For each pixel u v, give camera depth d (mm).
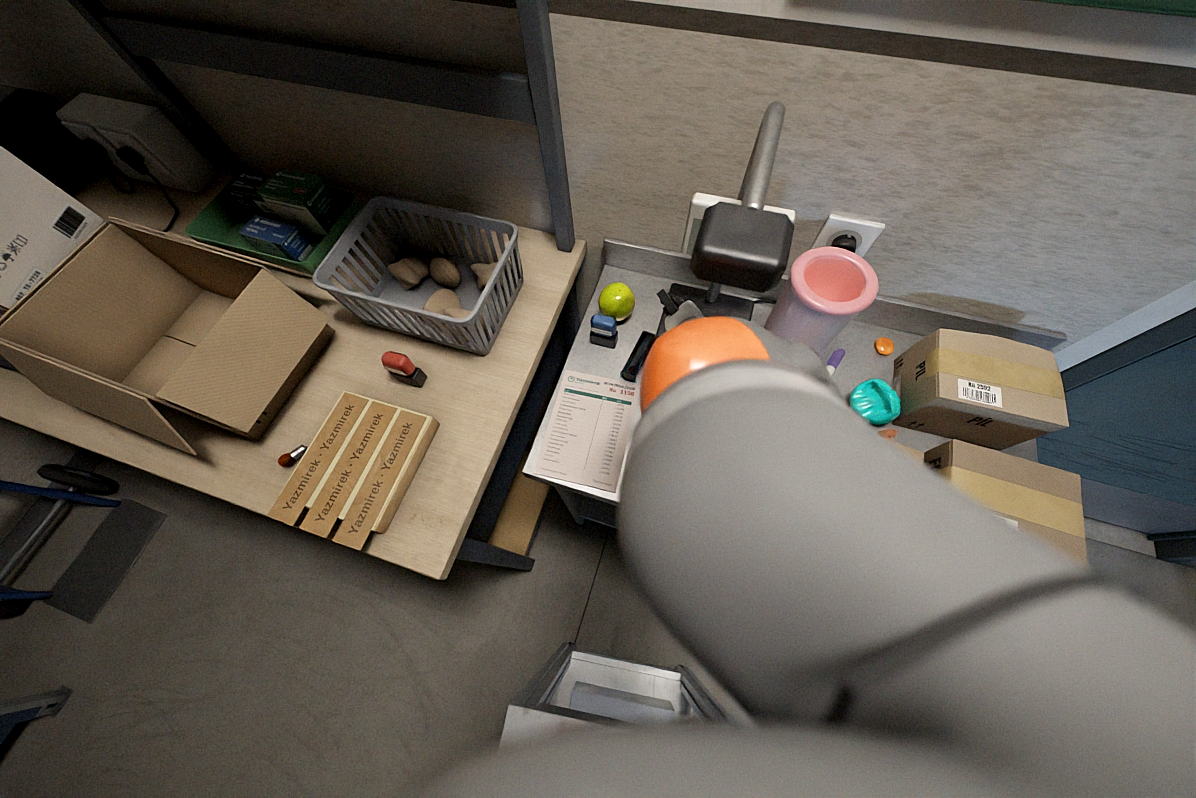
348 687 1300
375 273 805
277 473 692
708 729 67
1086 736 71
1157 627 89
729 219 404
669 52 533
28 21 818
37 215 762
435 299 764
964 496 128
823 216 666
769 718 140
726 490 149
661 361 342
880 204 621
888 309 772
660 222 776
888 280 734
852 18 453
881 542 117
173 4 688
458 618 1365
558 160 670
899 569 111
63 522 1545
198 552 1482
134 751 1256
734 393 184
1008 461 594
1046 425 613
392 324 799
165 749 1255
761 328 372
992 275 666
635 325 839
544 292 819
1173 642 85
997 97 473
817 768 57
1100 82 437
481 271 780
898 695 99
